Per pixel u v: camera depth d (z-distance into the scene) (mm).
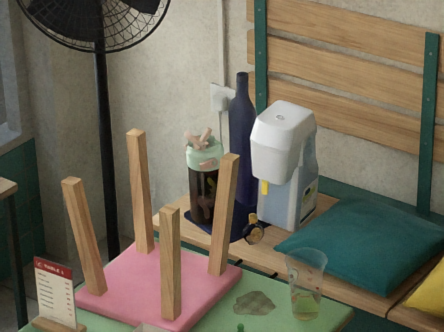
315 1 3241
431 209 3282
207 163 3129
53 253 3941
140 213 2927
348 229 3063
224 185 2782
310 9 3227
